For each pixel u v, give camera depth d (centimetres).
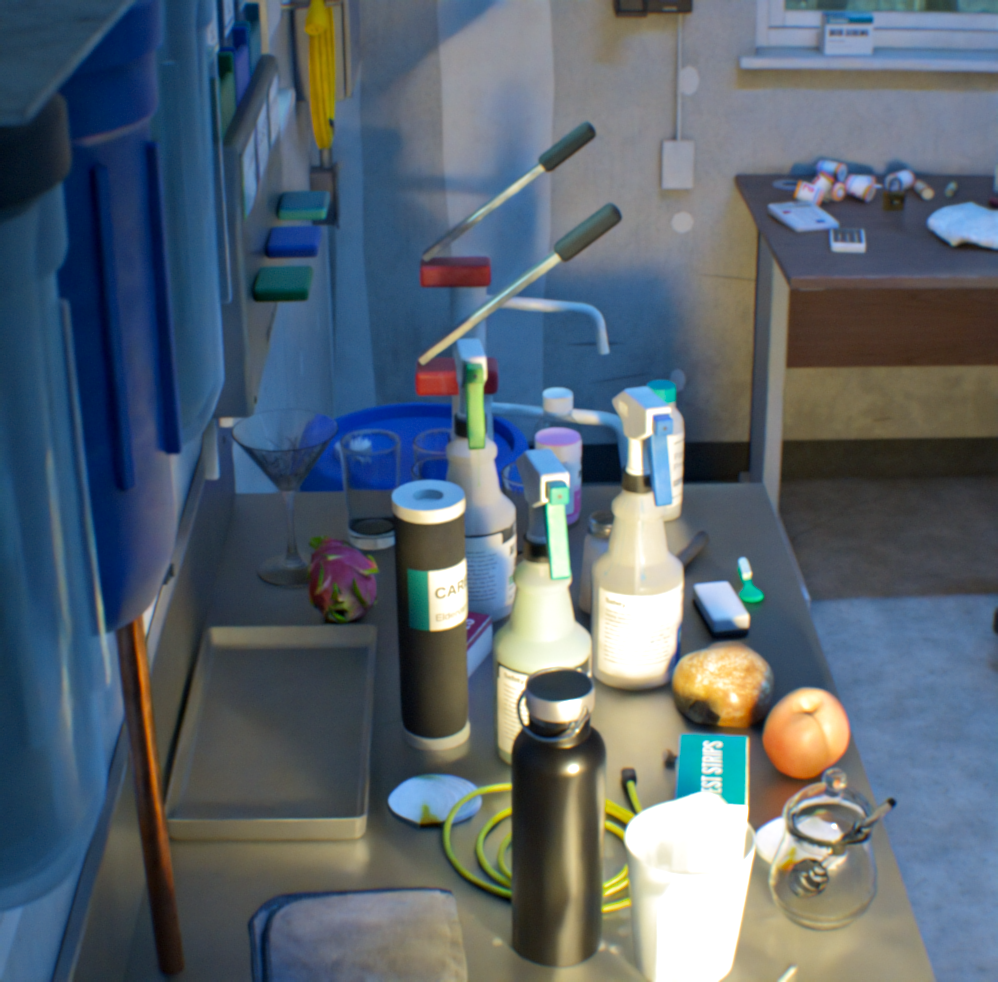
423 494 168.8
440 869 157.7
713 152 409.2
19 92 54.1
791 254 357.8
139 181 82.9
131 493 87.1
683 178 410.2
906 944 146.1
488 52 399.8
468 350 185.8
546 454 162.6
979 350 411.3
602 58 400.4
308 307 360.9
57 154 60.6
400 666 173.5
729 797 154.3
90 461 85.1
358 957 146.1
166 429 89.2
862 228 373.2
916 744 335.2
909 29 408.2
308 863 158.8
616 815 163.8
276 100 165.7
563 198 413.6
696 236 417.3
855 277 345.5
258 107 151.1
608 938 148.5
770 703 177.8
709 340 427.6
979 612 379.7
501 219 415.5
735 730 176.7
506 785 167.9
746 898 152.7
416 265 420.0
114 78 78.9
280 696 183.4
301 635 192.3
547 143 408.3
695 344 428.0
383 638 194.5
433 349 245.8
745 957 145.6
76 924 130.6
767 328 397.4
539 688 138.3
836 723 165.6
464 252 418.7
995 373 431.0
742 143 408.3
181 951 144.9
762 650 190.4
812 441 437.9
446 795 166.9
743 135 407.5
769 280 392.9
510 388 432.4
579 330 426.6
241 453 247.5
